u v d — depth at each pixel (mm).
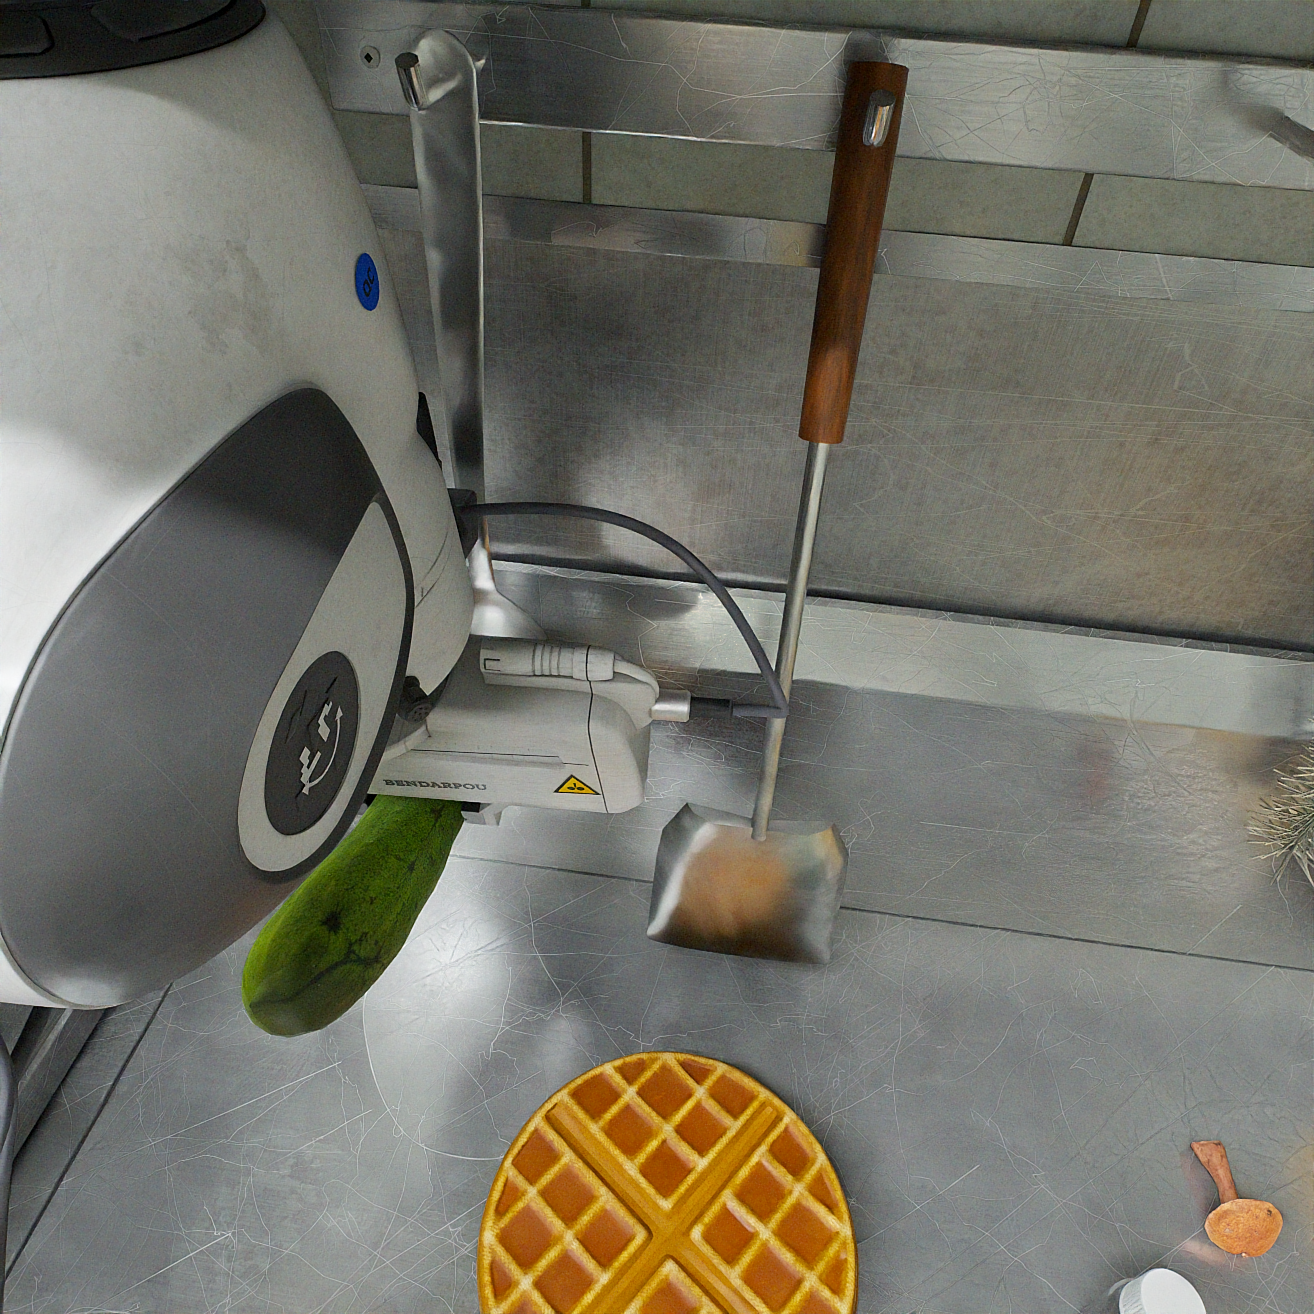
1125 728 509
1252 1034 595
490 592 464
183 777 131
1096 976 621
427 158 338
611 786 342
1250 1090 568
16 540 123
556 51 347
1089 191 366
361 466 169
